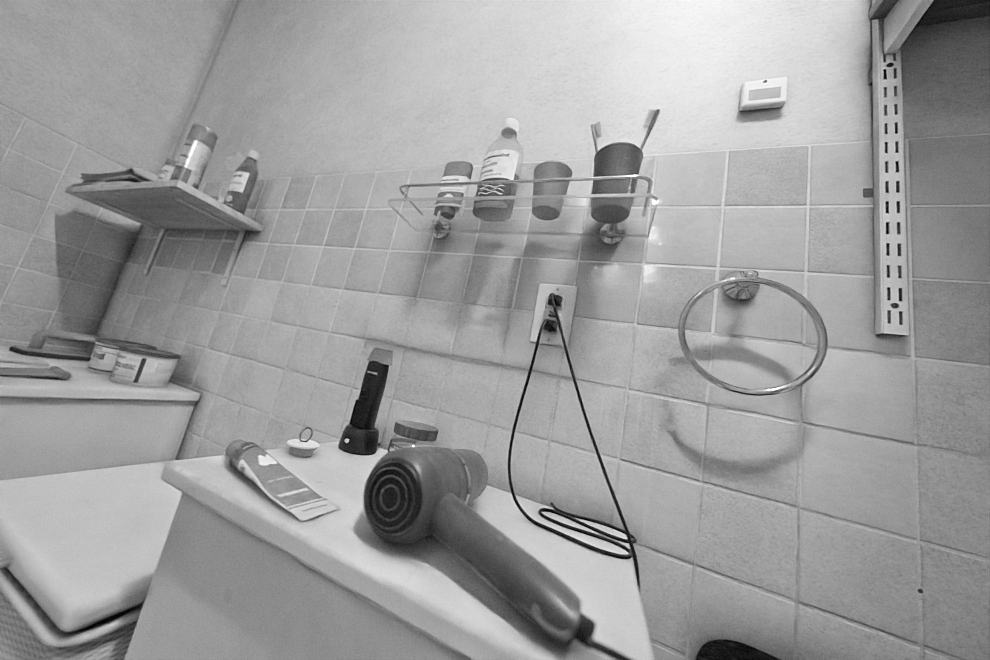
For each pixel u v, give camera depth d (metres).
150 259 1.160
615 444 0.523
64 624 0.360
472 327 0.661
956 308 0.424
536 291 0.632
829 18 0.572
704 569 0.450
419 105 0.885
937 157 0.468
